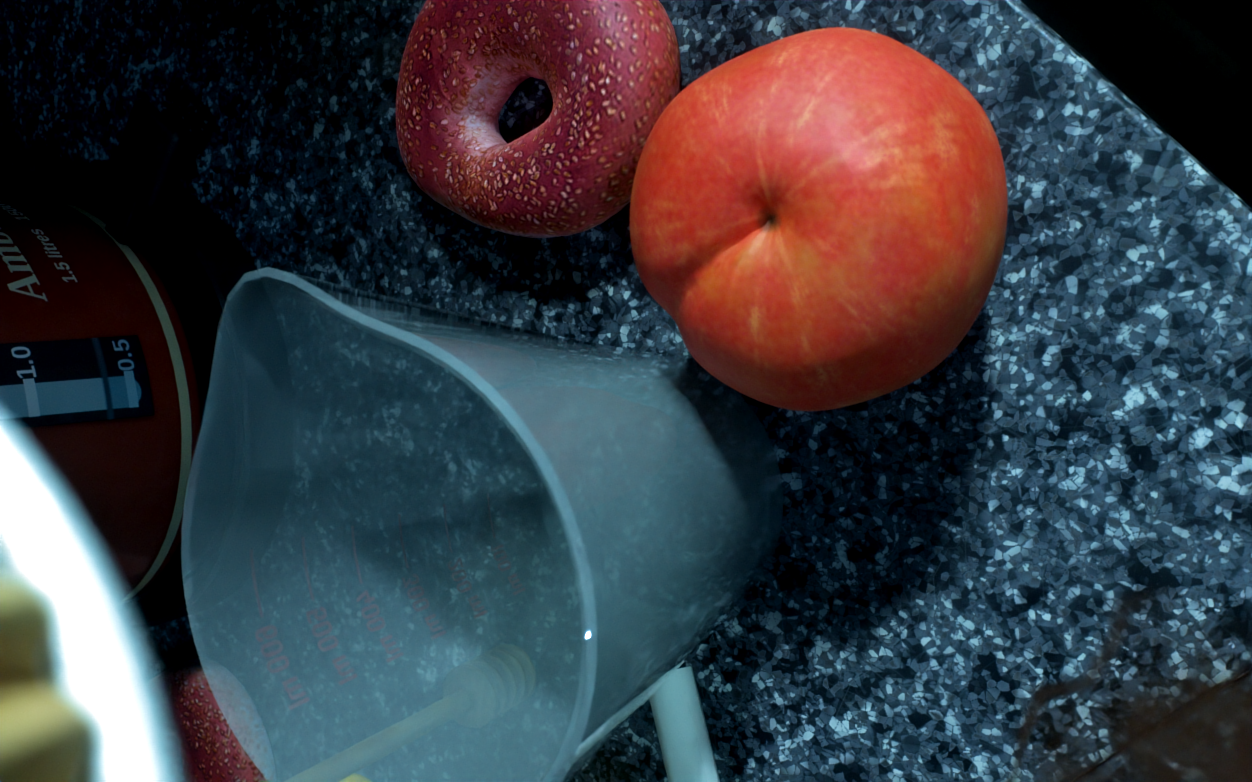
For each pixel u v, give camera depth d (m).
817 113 0.187
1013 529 0.247
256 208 0.362
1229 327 0.220
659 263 0.209
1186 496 0.228
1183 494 0.228
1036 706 0.248
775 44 0.203
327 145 0.342
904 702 0.265
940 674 0.259
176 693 0.383
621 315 0.294
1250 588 0.224
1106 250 0.230
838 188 0.185
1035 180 0.236
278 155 0.353
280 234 0.357
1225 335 0.221
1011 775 0.253
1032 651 0.248
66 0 0.401
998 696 0.253
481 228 0.314
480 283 0.317
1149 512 0.232
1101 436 0.235
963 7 0.239
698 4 0.272
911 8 0.245
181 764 0.414
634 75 0.257
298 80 0.345
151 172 0.326
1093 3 1.020
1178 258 0.223
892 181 0.183
